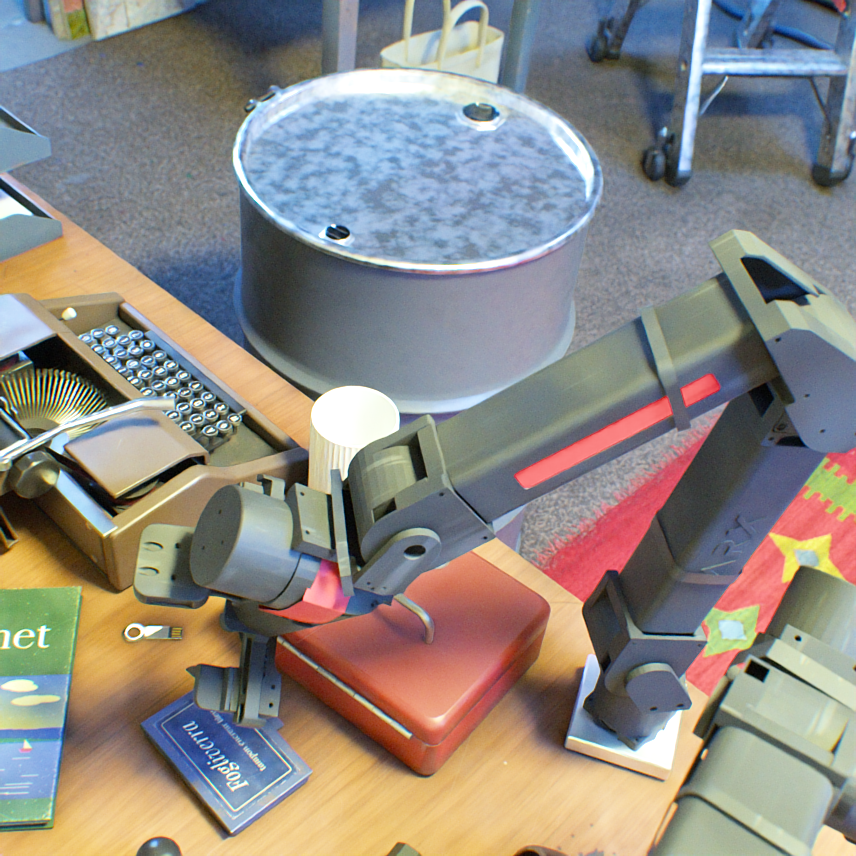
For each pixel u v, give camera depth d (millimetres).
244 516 671
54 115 2867
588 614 854
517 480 667
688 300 646
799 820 465
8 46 3081
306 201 1458
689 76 2747
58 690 899
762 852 444
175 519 976
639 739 898
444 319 1421
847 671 574
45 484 942
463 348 1462
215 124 2906
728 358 625
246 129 1527
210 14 3317
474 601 925
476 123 1622
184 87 3019
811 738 516
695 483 748
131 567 969
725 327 622
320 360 1499
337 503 703
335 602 706
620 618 812
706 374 631
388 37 3319
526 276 1425
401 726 863
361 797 875
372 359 1467
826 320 665
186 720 891
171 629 962
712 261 2689
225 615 777
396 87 1681
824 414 647
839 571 2053
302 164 1516
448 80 1682
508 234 1448
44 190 2642
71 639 933
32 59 3045
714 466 729
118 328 1143
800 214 2865
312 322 1464
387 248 1404
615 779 906
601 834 872
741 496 713
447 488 653
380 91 1669
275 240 1427
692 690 970
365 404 1049
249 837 845
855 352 635
